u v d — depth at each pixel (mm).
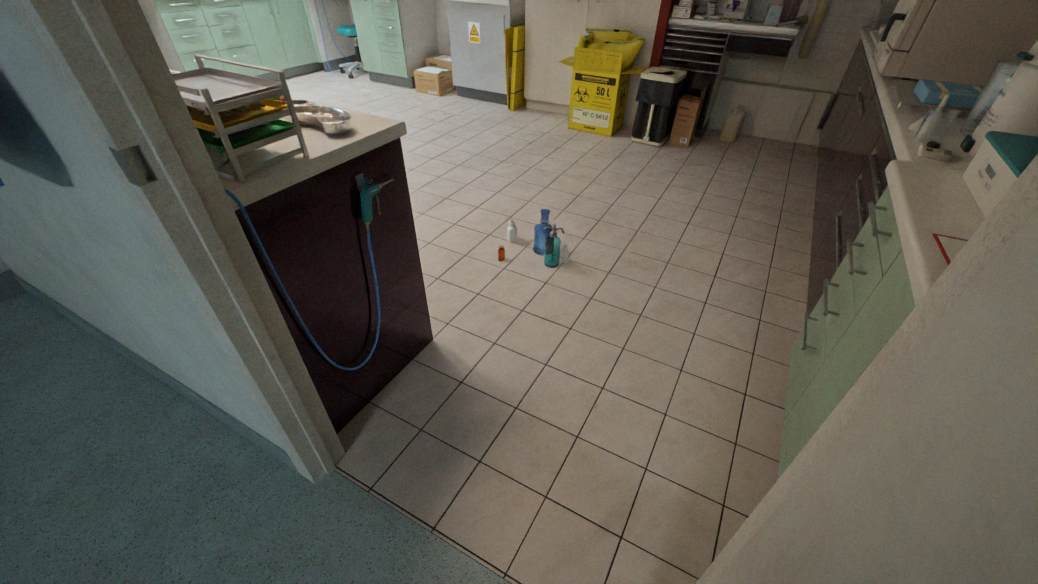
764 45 3225
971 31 1736
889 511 231
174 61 4159
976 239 318
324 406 1402
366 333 1467
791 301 2111
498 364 1765
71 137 772
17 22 628
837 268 1602
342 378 1434
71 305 1754
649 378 1724
